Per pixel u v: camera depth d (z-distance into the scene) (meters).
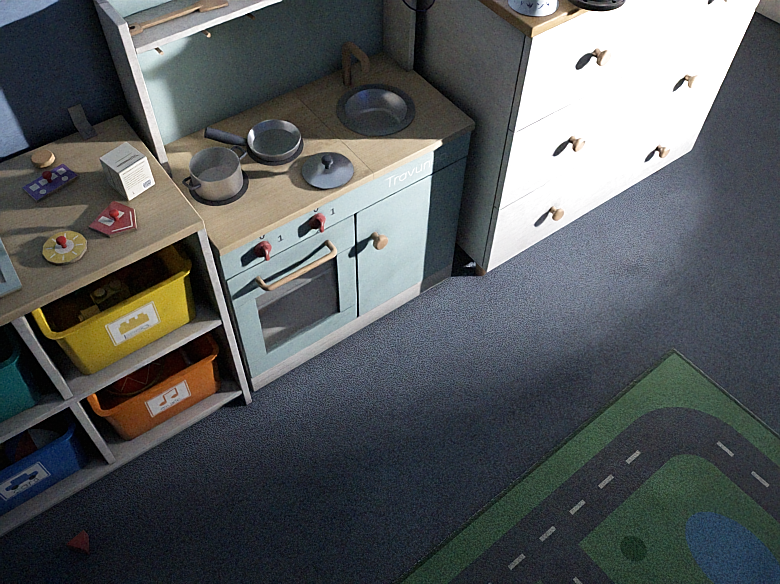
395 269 1.739
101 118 1.369
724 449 1.657
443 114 1.532
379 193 1.497
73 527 1.536
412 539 1.533
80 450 1.492
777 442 1.669
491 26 1.379
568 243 2.015
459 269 1.956
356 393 1.732
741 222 2.071
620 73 1.573
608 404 1.719
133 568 1.489
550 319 1.866
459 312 1.874
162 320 1.367
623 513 1.567
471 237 1.813
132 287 1.470
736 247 2.016
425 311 1.874
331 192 1.396
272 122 1.482
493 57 1.417
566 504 1.576
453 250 1.849
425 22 1.546
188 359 1.674
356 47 1.483
